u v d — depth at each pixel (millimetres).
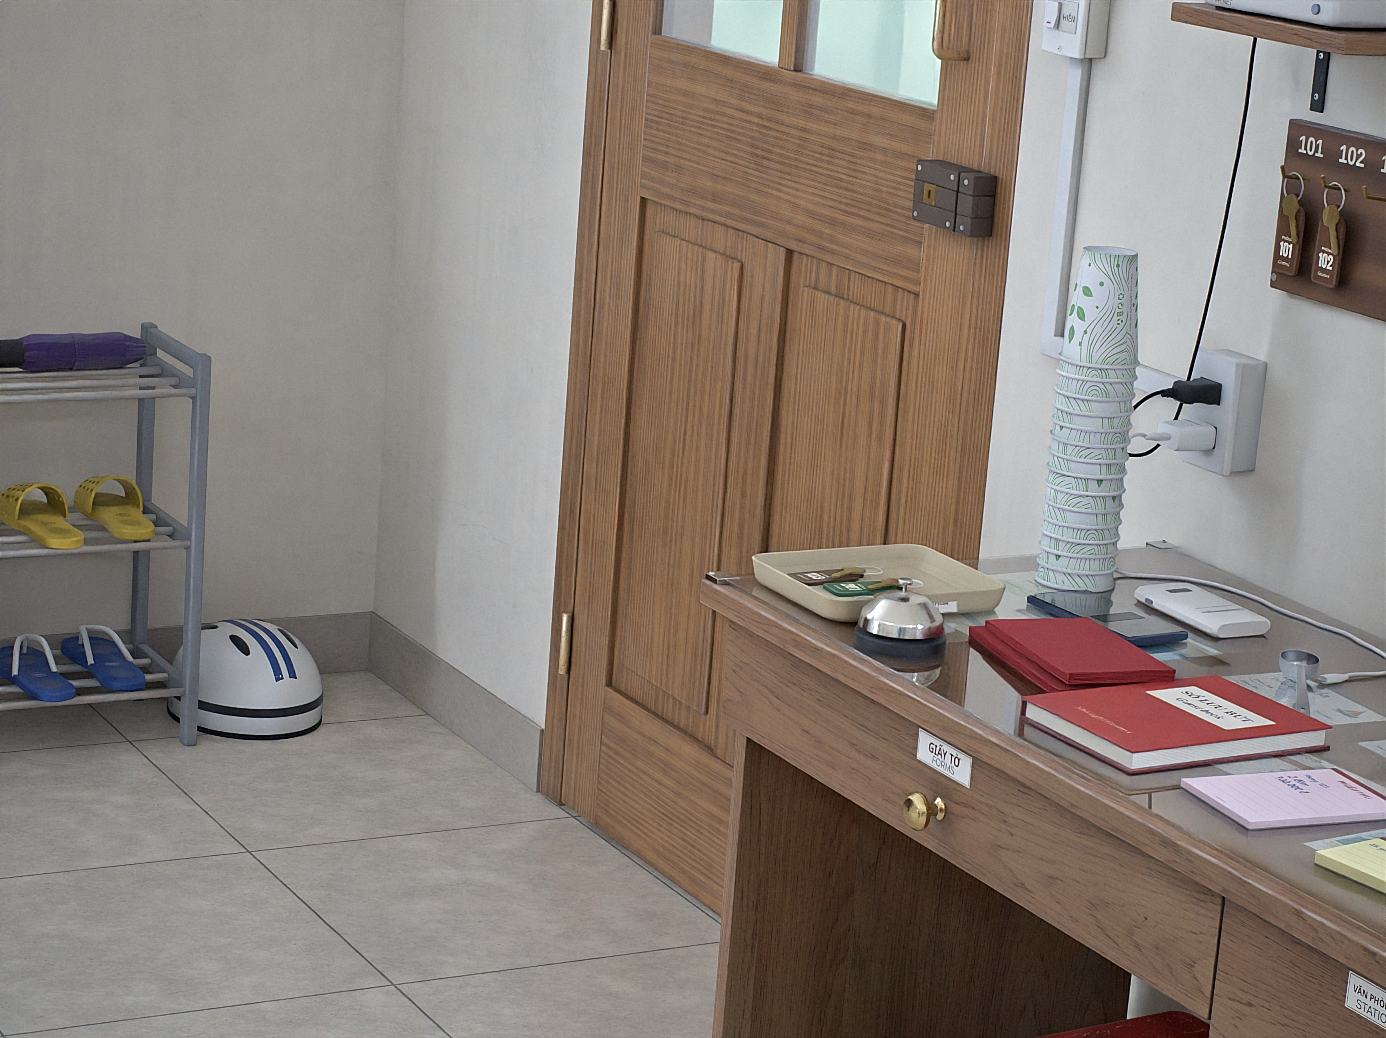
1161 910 2609
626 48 4498
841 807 3303
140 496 4966
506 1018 4031
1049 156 3635
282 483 5244
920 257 3876
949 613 3114
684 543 4436
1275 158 3292
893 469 3976
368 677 5357
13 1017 3925
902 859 3357
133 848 4510
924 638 2973
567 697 4768
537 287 4780
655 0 4427
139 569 5090
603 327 4602
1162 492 3486
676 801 4487
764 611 3103
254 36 5034
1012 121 3689
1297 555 3295
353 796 4785
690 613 4431
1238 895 2485
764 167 4186
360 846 4583
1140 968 2637
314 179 5140
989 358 3755
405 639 5249
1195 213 3411
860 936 3355
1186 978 2584
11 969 4066
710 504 4366
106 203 4988
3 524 4893
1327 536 3253
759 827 3261
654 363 4484
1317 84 3224
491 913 4371
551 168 4719
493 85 4873
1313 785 2667
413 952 4217
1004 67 3697
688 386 4402
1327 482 3249
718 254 4316
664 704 4528
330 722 5114
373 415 5291
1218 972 2548
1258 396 3326
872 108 3952
